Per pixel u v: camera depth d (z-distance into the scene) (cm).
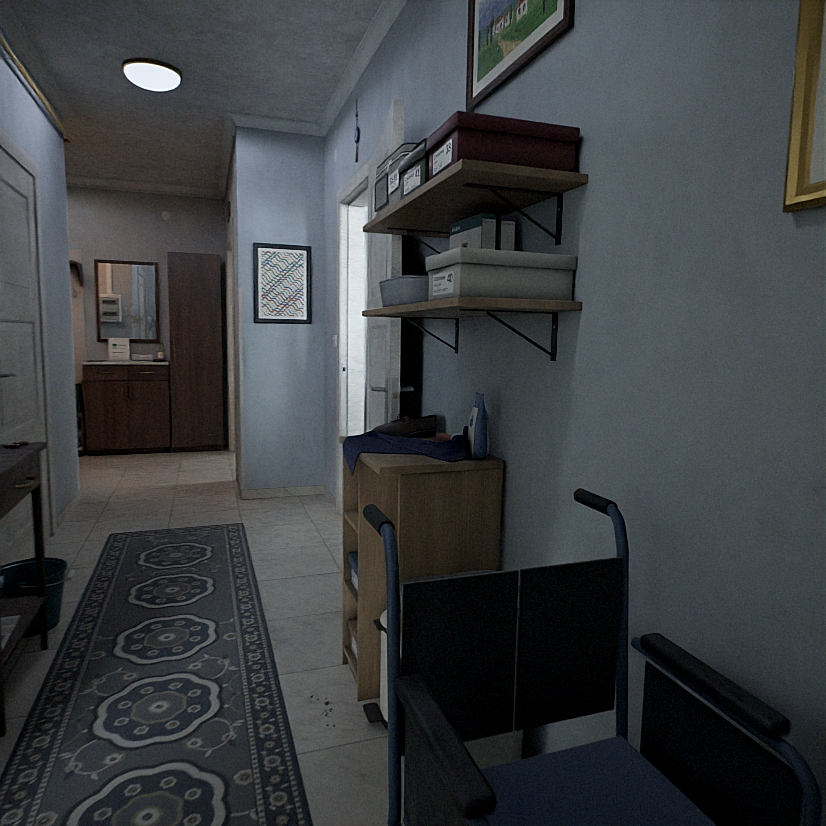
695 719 97.6
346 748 185.3
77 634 251.5
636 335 130.2
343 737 190.4
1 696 186.7
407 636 99.6
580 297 149.2
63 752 181.0
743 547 105.2
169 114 430.2
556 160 145.3
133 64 344.2
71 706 203.3
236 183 441.6
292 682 220.0
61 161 420.0
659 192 122.8
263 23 302.1
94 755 180.0
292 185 448.4
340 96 385.9
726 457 108.3
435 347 243.7
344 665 232.0
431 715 83.0
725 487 108.6
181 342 624.8
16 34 312.3
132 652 238.2
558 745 162.8
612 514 115.4
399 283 194.4
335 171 417.9
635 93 128.9
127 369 611.1
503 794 96.1
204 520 408.9
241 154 434.6
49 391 368.8
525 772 101.2
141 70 345.4
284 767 176.3
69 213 610.8
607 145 138.2
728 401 107.6
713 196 109.8
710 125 110.2
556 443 160.8
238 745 185.4
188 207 645.9
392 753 99.6
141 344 645.5
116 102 409.4
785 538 97.5
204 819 156.9
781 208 97.0
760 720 83.9
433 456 186.8
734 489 106.8
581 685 112.4
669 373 121.1
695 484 115.3
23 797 163.4
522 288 145.9
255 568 326.6
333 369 438.1
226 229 640.6
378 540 205.0
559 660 110.1
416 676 92.5
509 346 184.5
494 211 179.1
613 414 138.1
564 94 154.0
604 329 140.5
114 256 628.1
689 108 114.8
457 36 216.8
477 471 183.2
